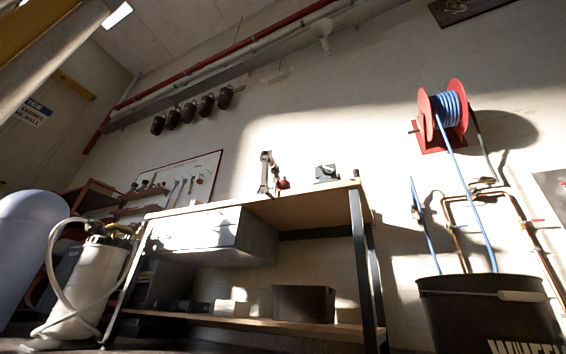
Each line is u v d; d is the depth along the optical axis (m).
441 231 1.512
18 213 1.725
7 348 1.145
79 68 5.685
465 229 1.460
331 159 2.212
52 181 4.840
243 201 1.488
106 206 3.717
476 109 1.823
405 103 2.159
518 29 2.020
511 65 1.880
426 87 2.143
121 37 6.012
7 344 1.235
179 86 4.902
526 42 1.925
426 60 2.309
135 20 5.629
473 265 1.354
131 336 1.749
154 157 3.901
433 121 1.631
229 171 2.812
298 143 2.524
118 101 6.432
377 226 1.709
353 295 1.551
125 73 6.771
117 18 5.607
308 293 1.228
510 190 1.459
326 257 1.760
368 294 0.950
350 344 1.419
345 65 2.850
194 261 1.861
